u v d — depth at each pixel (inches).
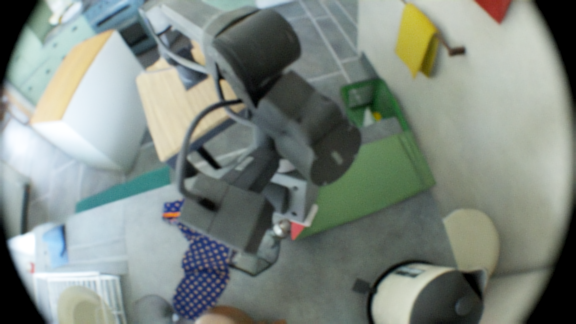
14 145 99.16
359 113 66.52
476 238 27.41
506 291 21.43
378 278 17.60
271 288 19.34
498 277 29.23
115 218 24.11
